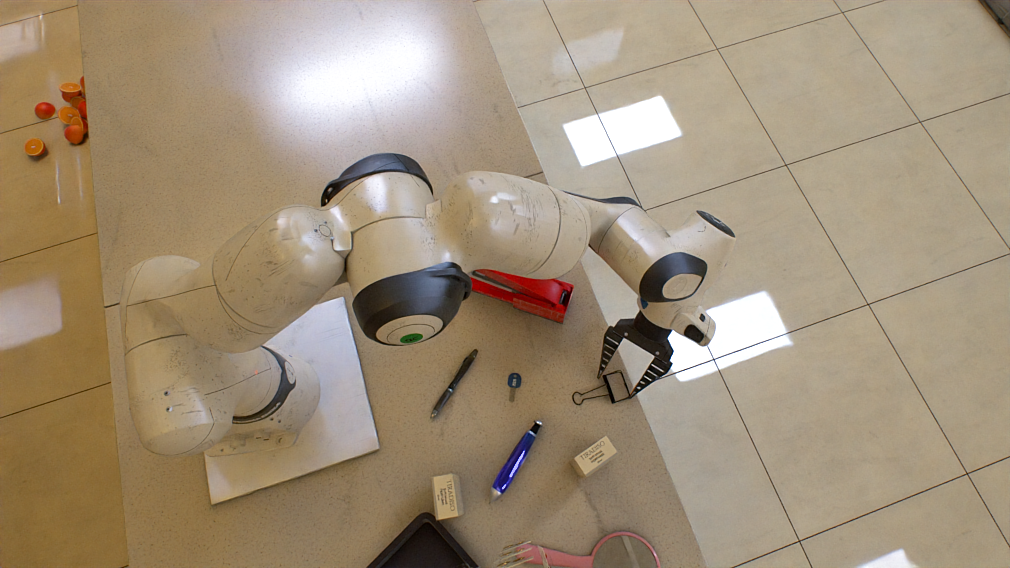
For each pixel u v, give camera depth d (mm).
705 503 1812
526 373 1044
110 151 1228
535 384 1037
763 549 1763
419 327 571
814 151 2255
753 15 2501
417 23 1336
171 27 1346
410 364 1054
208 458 992
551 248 626
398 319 558
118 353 1070
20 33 2541
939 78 2368
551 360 1052
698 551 936
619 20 2503
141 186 1196
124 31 1344
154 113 1260
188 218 1167
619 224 841
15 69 2470
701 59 2422
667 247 793
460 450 999
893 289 2050
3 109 2397
